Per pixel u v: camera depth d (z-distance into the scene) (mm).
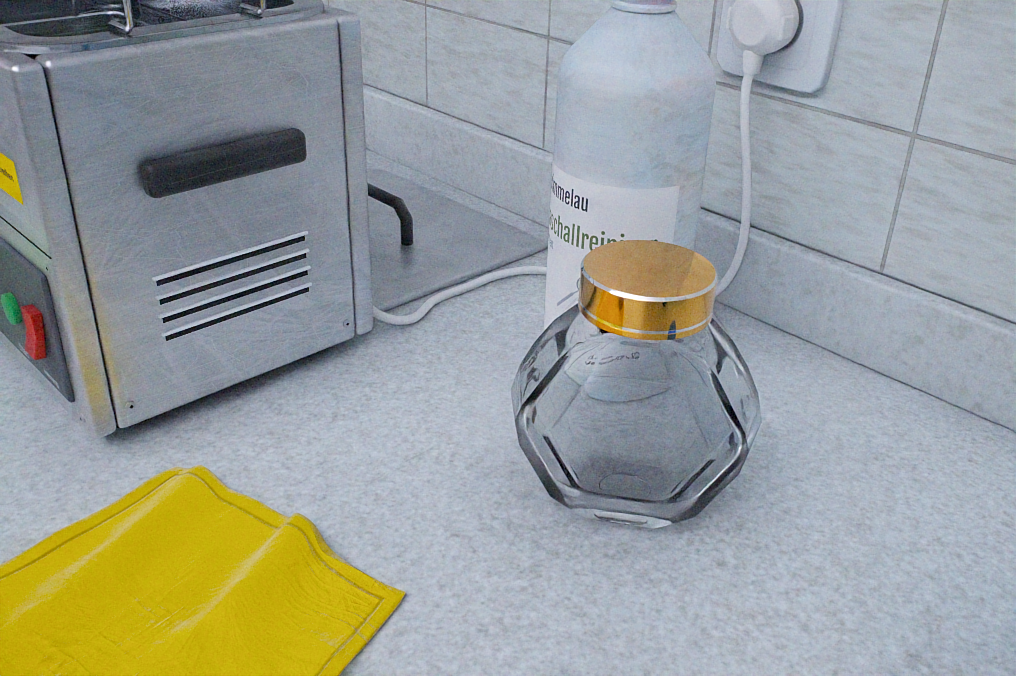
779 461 543
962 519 505
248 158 505
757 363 635
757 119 647
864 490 523
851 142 604
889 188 595
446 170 886
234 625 418
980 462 548
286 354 588
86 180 463
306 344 596
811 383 615
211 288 534
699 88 507
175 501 482
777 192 654
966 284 579
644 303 425
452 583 454
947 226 576
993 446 562
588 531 488
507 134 830
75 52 445
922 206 584
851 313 628
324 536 479
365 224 592
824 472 536
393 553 470
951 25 538
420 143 901
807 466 540
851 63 587
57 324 497
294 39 511
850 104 596
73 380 509
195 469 504
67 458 527
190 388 549
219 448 539
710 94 518
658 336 432
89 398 508
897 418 584
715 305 703
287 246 558
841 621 441
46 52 441
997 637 435
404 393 592
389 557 468
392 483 517
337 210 573
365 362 621
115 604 434
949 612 448
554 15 748
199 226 514
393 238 773
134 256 495
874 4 566
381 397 587
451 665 412
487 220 809
